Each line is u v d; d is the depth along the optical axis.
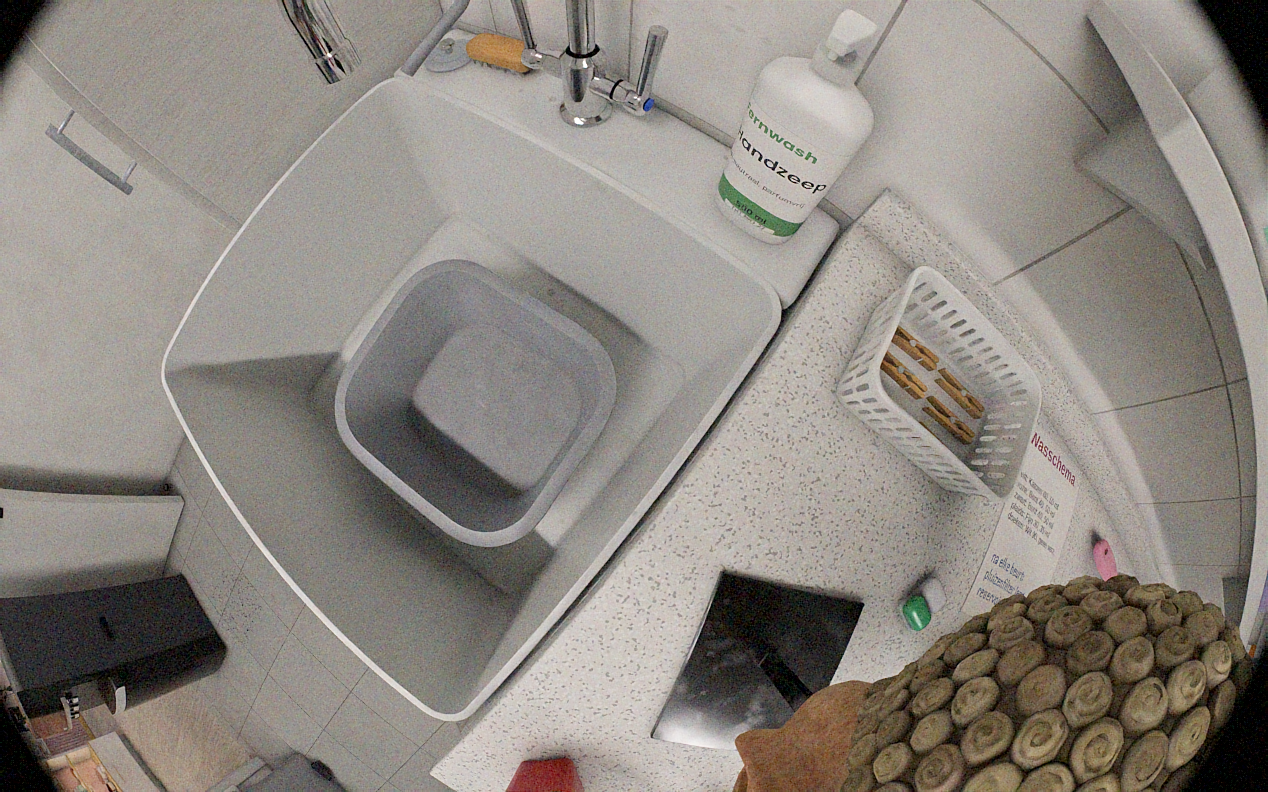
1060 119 0.127
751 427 0.304
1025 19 0.095
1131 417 0.210
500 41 0.361
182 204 0.716
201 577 1.040
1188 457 0.145
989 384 0.293
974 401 0.297
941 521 0.293
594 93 0.331
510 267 0.677
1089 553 0.283
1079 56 0.083
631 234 0.418
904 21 0.159
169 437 1.053
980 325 0.257
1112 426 0.240
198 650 0.842
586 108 0.354
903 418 0.239
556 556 0.546
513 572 0.596
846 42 0.143
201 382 0.391
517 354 0.649
